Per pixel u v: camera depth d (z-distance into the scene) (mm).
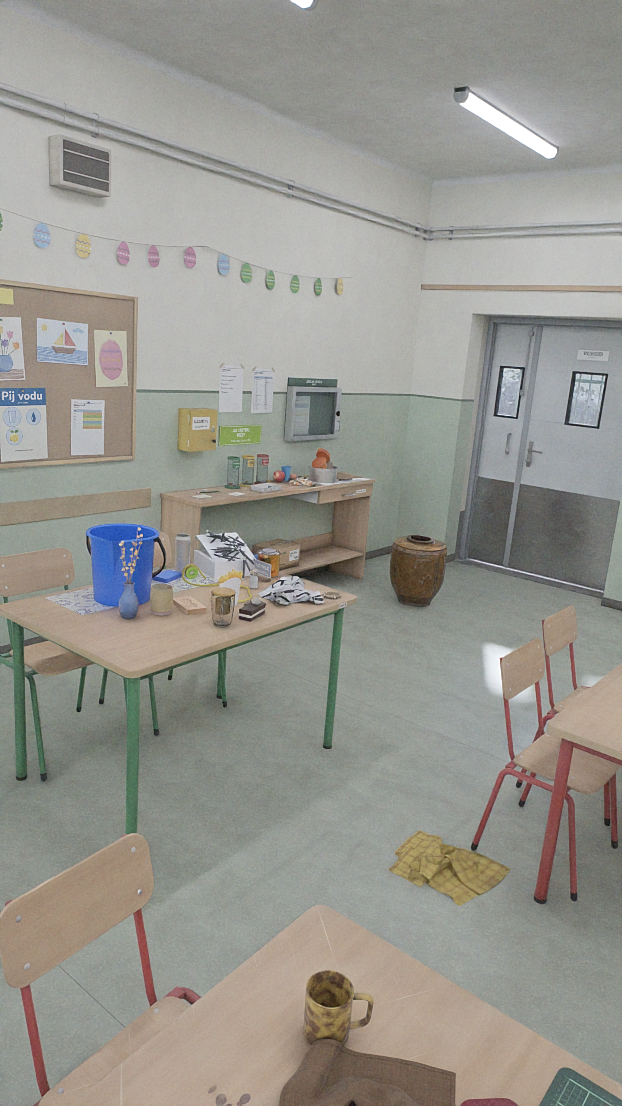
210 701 3766
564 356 6082
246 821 2833
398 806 3003
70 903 1416
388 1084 1147
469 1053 1211
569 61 3606
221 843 2696
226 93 4397
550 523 6361
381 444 6434
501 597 5844
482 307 6080
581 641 5017
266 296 5015
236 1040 1202
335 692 3335
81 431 4139
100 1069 1419
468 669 4410
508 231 5856
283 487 5182
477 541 6811
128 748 2472
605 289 5461
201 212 4459
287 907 2411
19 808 2805
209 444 4750
